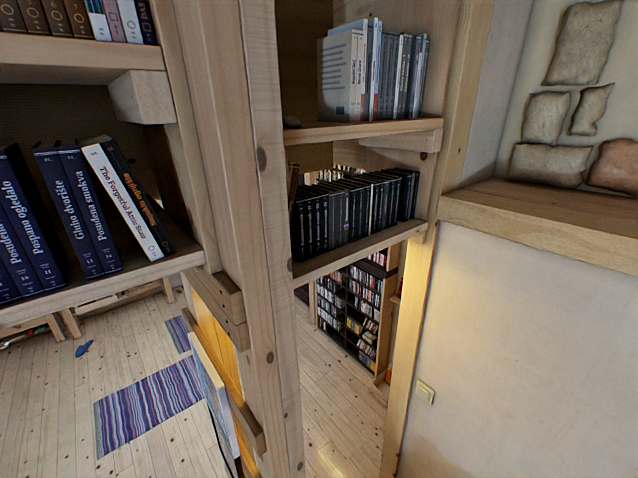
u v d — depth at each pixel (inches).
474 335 38.97
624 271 24.50
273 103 15.97
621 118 32.30
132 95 15.35
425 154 35.72
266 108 15.81
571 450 33.25
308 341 131.69
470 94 33.01
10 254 14.17
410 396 52.77
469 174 39.22
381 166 41.58
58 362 123.95
